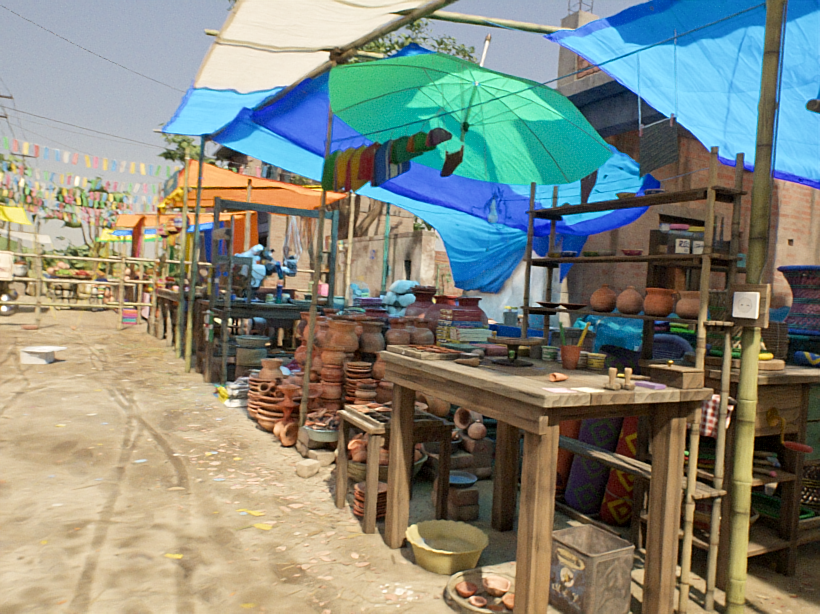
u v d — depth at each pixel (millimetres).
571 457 3145
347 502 2979
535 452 1722
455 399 2043
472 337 4015
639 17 2997
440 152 4283
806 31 2535
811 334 2883
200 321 6693
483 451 3456
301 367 4978
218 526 2604
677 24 2882
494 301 7696
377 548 2473
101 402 4929
